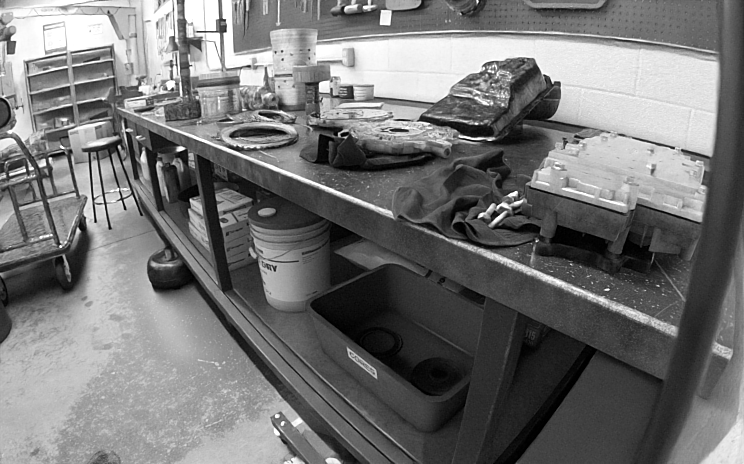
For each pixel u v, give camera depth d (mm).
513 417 937
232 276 1605
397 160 740
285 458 1015
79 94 5640
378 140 751
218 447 1030
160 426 1071
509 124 936
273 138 949
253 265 1697
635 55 1053
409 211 462
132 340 1452
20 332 1379
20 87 4769
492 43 1442
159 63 5476
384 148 754
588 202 343
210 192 1336
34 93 4708
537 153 845
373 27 1867
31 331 1402
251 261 1703
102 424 1030
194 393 1226
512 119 943
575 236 403
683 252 334
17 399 1022
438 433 904
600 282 340
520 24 1306
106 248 2241
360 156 667
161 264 1800
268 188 752
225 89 1339
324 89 2357
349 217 569
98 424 1026
